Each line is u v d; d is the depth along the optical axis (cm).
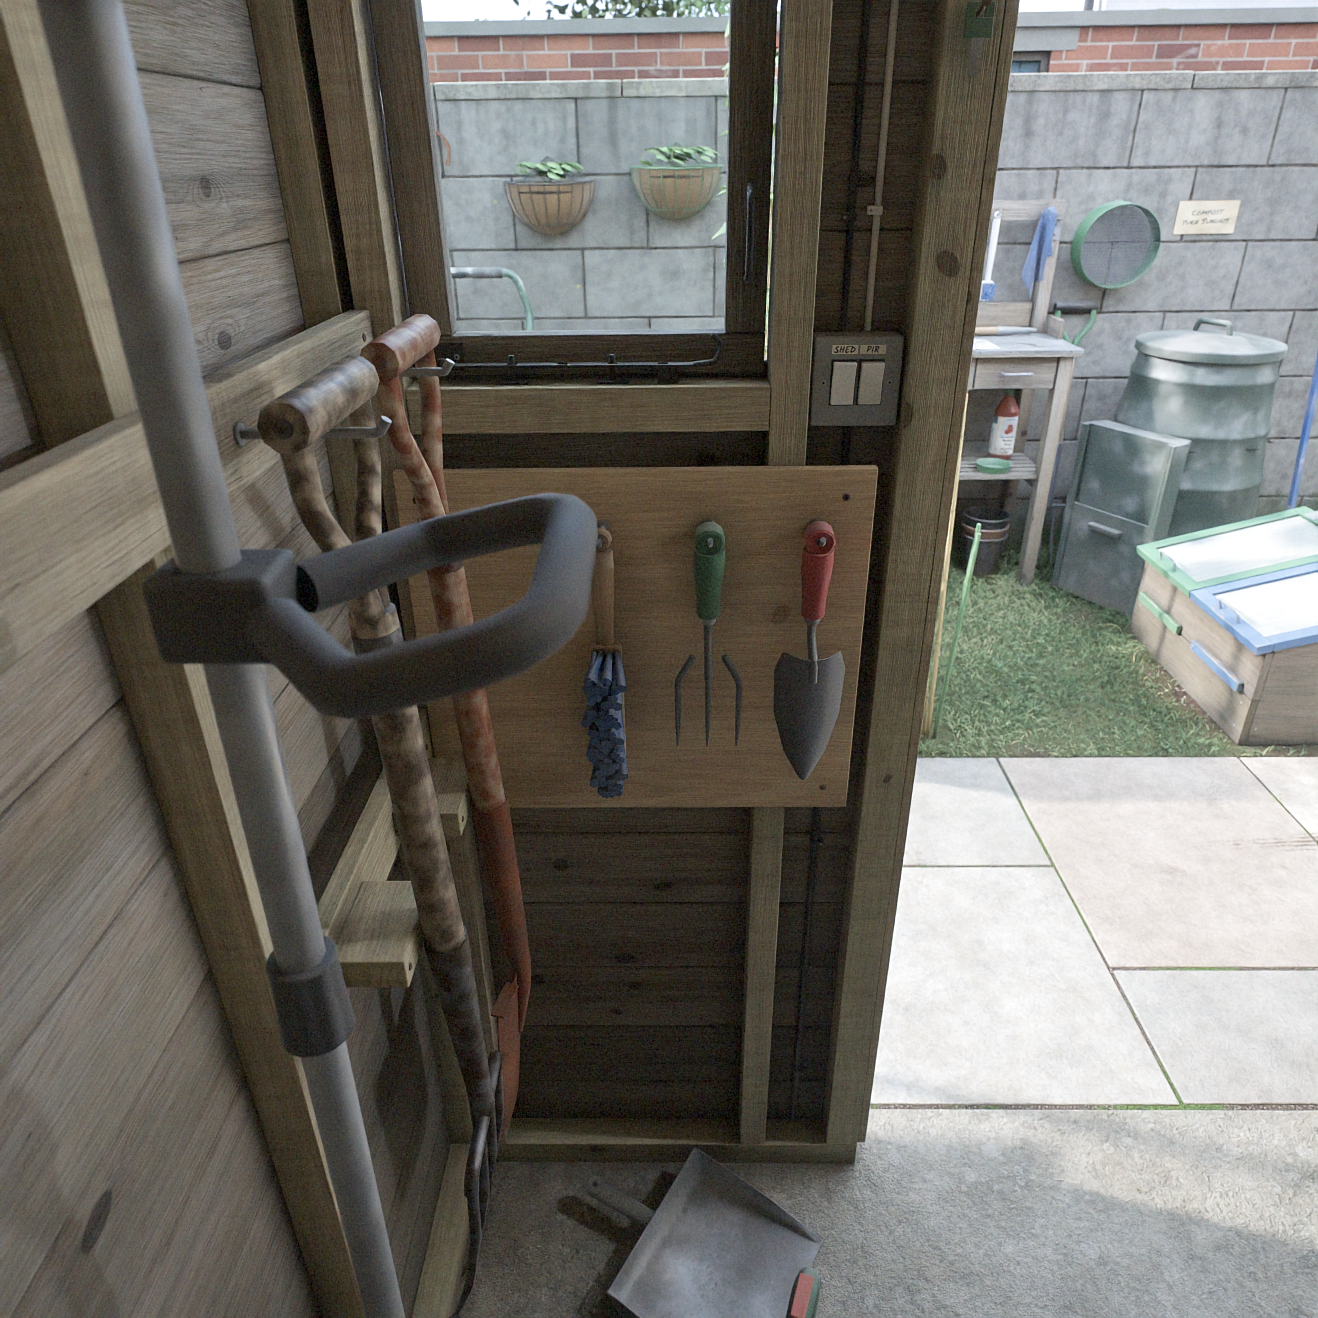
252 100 79.6
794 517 97.5
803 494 96.3
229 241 75.4
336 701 33.3
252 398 64.8
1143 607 300.9
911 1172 146.2
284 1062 76.4
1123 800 230.2
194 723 61.5
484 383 95.0
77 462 45.8
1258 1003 175.0
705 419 94.1
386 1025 114.8
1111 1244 136.2
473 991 85.7
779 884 121.7
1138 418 307.7
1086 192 313.2
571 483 96.1
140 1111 62.3
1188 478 301.3
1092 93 300.2
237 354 76.7
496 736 110.3
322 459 95.0
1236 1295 129.9
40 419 52.4
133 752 61.7
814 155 83.2
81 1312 56.1
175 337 35.1
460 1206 137.7
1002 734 257.3
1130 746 250.4
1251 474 302.7
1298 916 194.7
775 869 120.6
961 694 275.4
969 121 81.9
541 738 110.4
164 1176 65.2
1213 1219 139.2
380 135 85.9
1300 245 319.9
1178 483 297.0
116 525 49.0
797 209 85.2
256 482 80.0
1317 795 231.2
